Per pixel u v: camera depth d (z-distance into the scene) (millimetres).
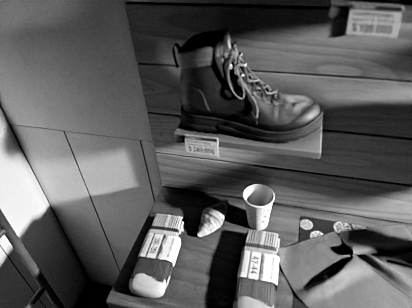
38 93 1032
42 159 1226
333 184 935
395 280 825
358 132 818
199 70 695
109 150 1109
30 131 1148
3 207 1167
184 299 838
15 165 1199
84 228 1446
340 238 933
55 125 1100
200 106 748
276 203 1039
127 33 834
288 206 1028
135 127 1018
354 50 704
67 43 896
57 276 1497
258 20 715
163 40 797
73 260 1600
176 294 848
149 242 915
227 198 1065
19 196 1234
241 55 771
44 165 1245
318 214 1000
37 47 927
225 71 693
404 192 892
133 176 1160
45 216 1380
